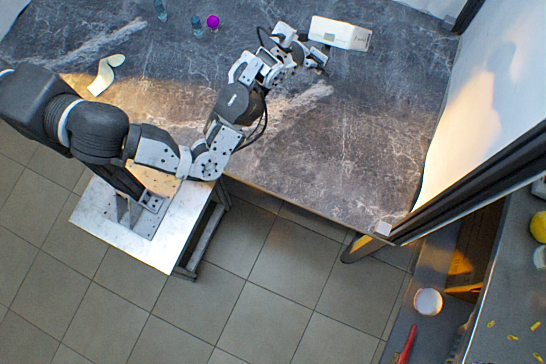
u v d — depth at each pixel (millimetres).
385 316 1707
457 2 1241
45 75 678
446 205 707
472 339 839
